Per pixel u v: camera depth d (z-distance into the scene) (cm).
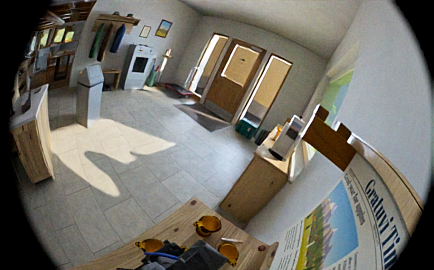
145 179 135.7
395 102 13.4
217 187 177.0
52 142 65.3
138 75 295.3
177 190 145.7
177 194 141.0
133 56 247.9
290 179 100.2
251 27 316.5
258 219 112.6
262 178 122.8
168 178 154.0
